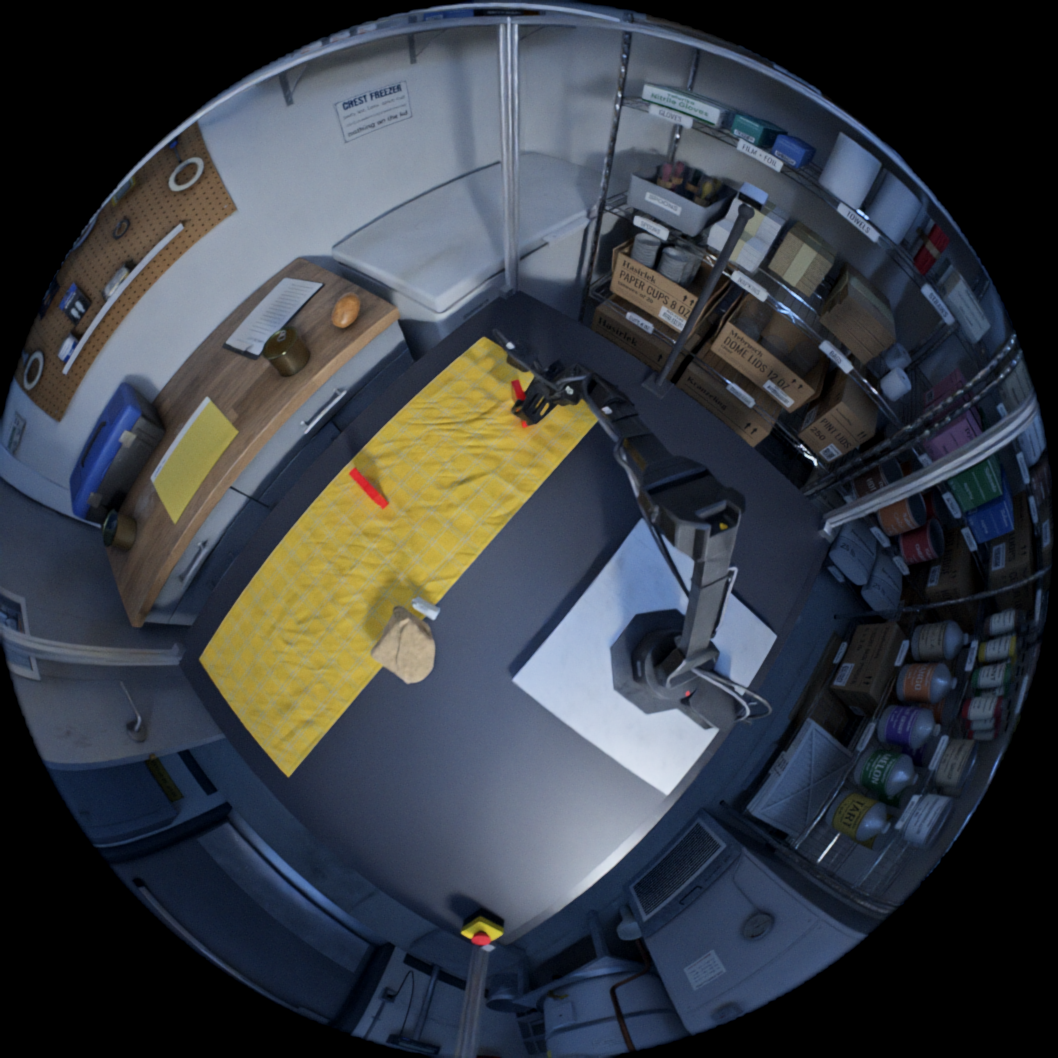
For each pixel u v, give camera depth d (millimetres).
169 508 685
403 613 680
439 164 1002
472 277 893
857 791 952
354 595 713
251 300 864
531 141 1124
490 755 640
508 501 762
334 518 753
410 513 755
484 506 759
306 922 910
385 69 427
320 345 794
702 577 390
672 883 984
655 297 1129
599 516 756
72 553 561
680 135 733
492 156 1122
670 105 435
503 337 587
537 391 659
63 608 424
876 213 340
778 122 426
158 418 739
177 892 434
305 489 770
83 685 375
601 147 996
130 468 673
